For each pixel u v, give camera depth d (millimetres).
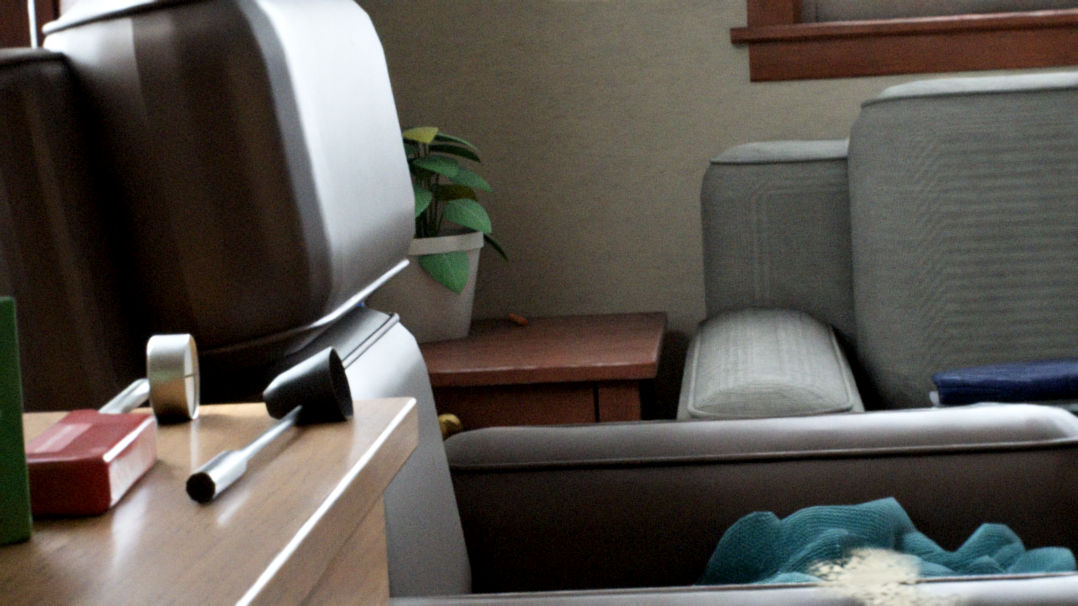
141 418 1045
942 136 2967
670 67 3327
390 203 1933
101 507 955
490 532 2152
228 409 1213
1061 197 2954
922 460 2136
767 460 2147
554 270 3367
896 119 2989
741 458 2147
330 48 1806
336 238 1682
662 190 3345
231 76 1619
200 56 1613
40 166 1553
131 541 903
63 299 1558
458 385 2866
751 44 3308
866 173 3014
